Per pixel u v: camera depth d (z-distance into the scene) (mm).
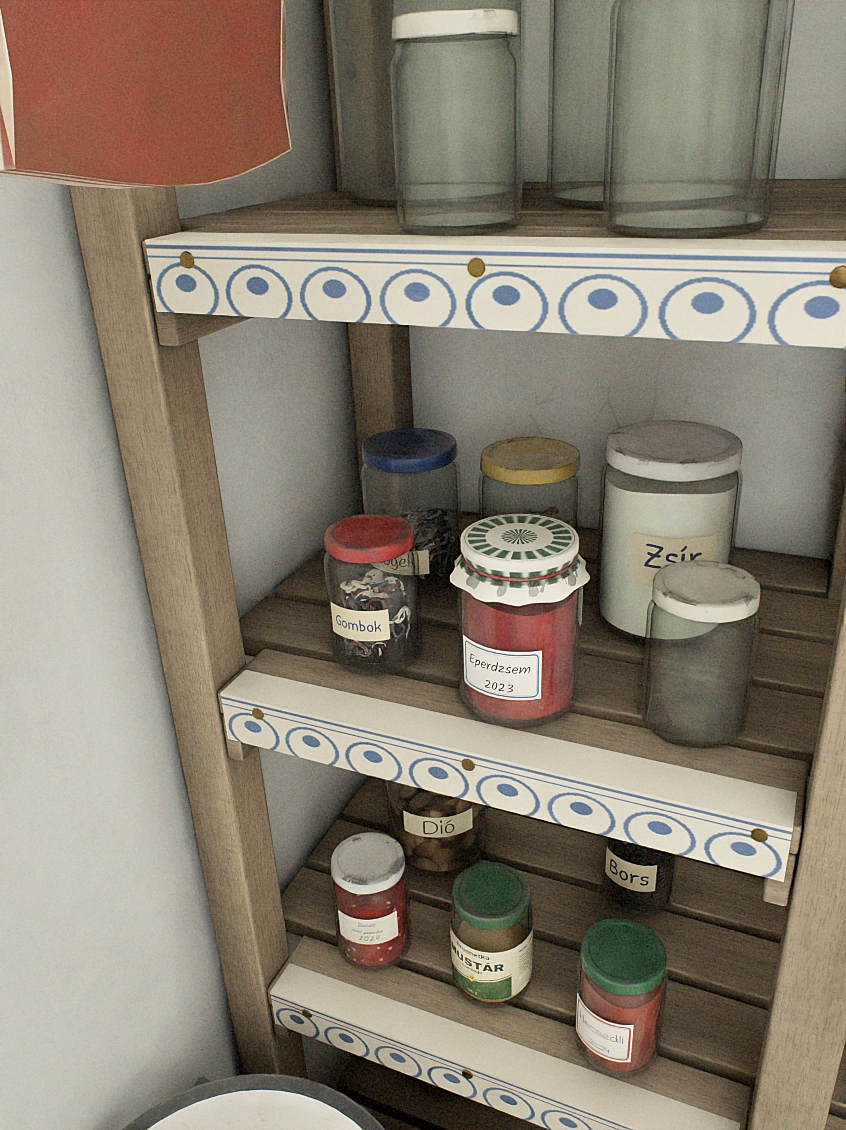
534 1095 648
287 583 738
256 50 270
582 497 803
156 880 661
